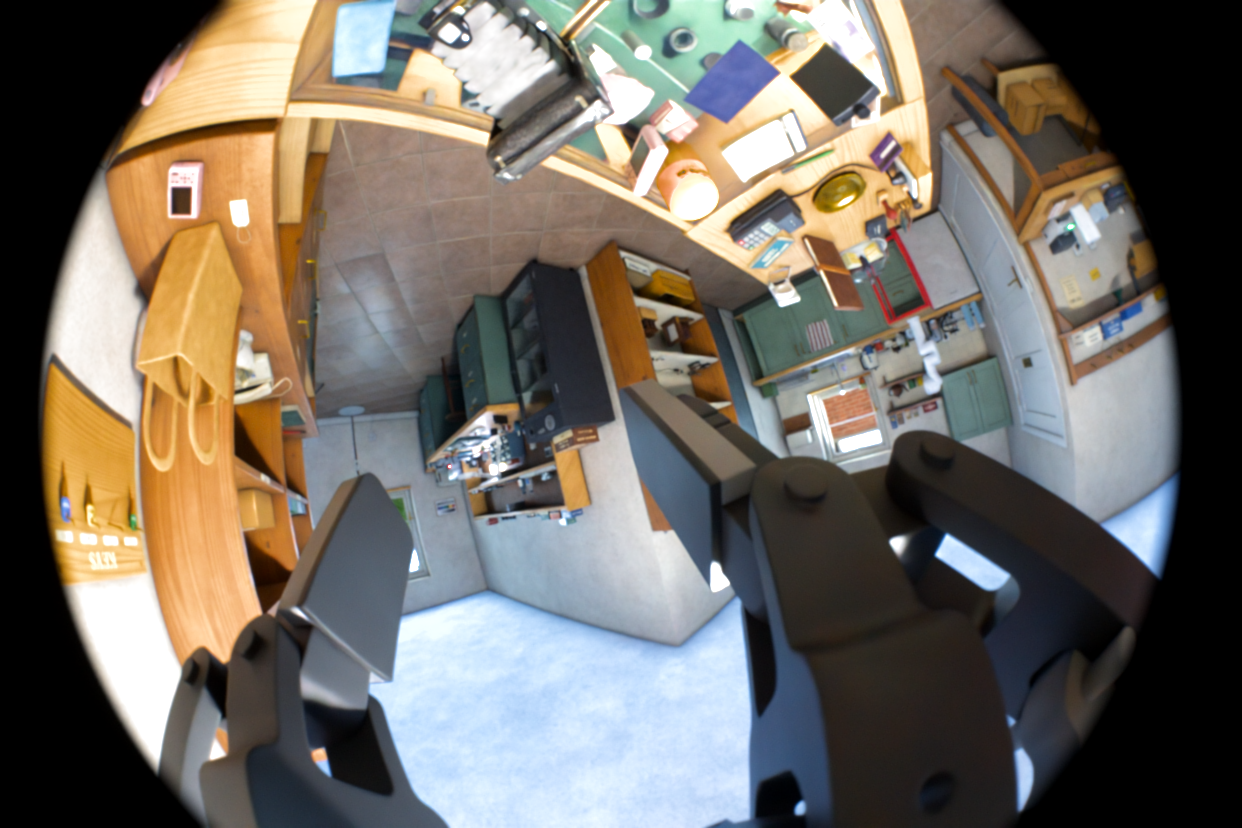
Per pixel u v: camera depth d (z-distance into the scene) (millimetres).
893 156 401
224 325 338
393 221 1324
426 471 4107
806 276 3011
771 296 3330
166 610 183
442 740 1176
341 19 97
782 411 3869
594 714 1377
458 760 1026
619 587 2271
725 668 1521
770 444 3497
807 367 3183
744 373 3501
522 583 3423
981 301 1774
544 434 2000
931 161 1258
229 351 367
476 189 1340
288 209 598
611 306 2100
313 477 3178
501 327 2311
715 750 939
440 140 999
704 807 654
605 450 2254
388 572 55
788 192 599
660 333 2591
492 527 3836
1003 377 1756
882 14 127
